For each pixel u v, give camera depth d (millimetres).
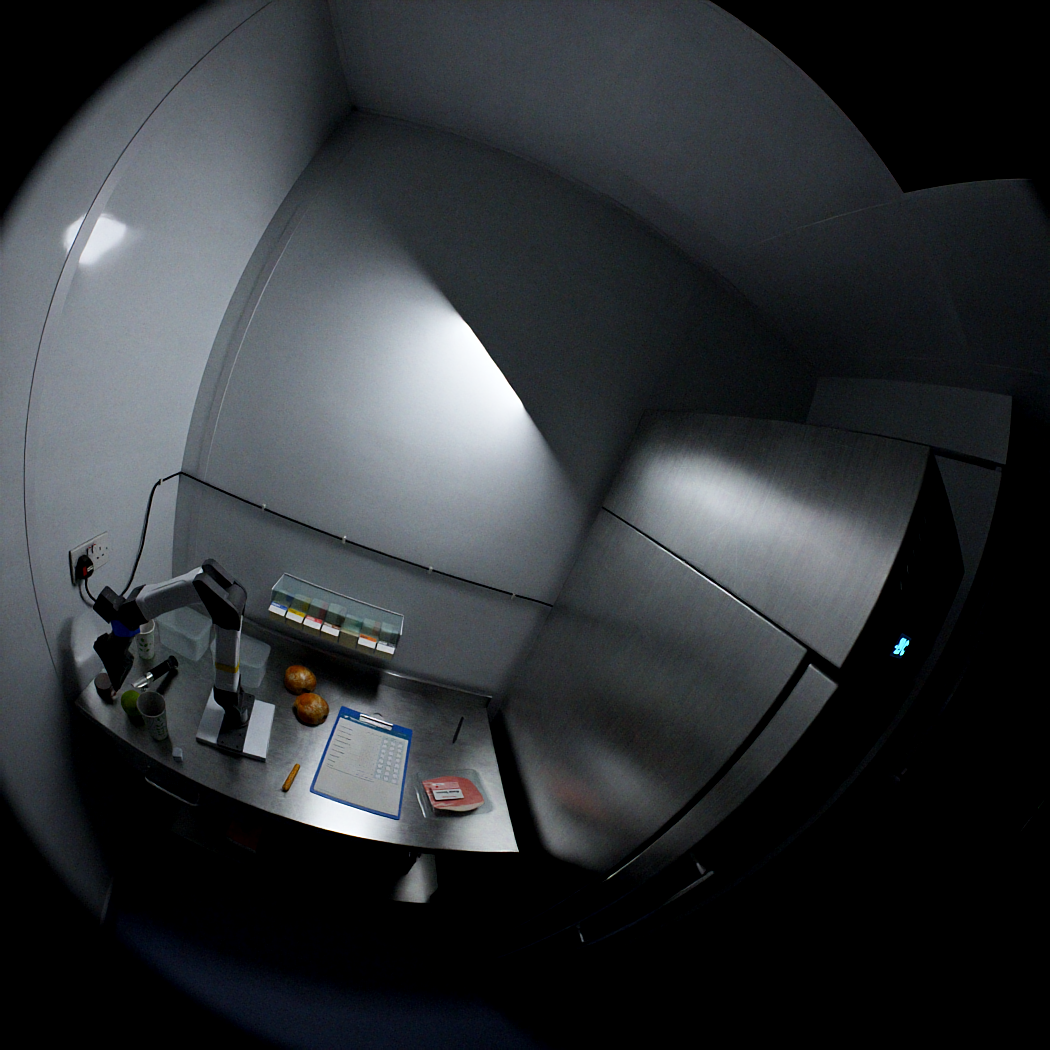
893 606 340
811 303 850
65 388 268
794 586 449
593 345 1007
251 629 947
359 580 1034
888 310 619
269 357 809
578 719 799
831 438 451
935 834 1142
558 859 600
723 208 690
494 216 841
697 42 224
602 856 510
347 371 878
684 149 546
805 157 375
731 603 551
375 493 982
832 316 835
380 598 1063
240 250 640
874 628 327
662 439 913
